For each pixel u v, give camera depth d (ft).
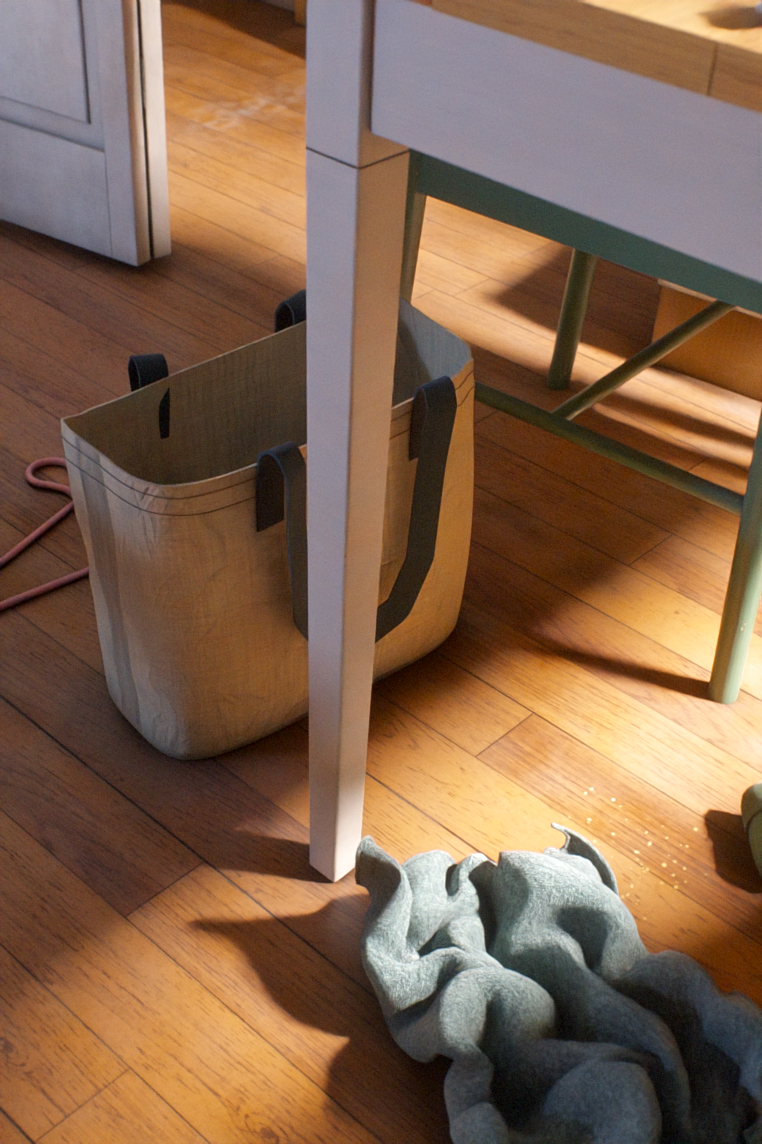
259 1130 3.386
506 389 6.103
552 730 4.484
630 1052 3.277
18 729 4.400
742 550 4.296
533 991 3.380
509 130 2.511
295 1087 3.478
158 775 4.271
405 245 4.654
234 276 6.831
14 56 6.575
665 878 4.034
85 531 4.016
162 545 3.795
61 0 6.269
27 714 4.452
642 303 6.771
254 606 4.023
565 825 4.175
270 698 4.272
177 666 4.052
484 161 2.577
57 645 4.710
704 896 3.988
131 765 4.299
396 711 4.525
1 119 6.813
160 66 6.366
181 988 3.688
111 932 3.817
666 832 4.169
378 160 2.800
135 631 4.040
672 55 2.085
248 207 7.451
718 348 6.100
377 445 3.207
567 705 4.576
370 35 2.636
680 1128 3.273
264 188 7.647
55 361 6.146
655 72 2.115
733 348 6.059
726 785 4.326
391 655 4.555
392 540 4.245
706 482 4.349
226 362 4.263
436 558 4.439
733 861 4.092
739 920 3.927
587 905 3.577
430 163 4.456
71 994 3.661
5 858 4.001
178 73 8.977
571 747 4.428
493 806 4.223
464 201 4.438
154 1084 3.470
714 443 5.830
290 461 3.716
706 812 4.236
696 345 6.156
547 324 6.572
